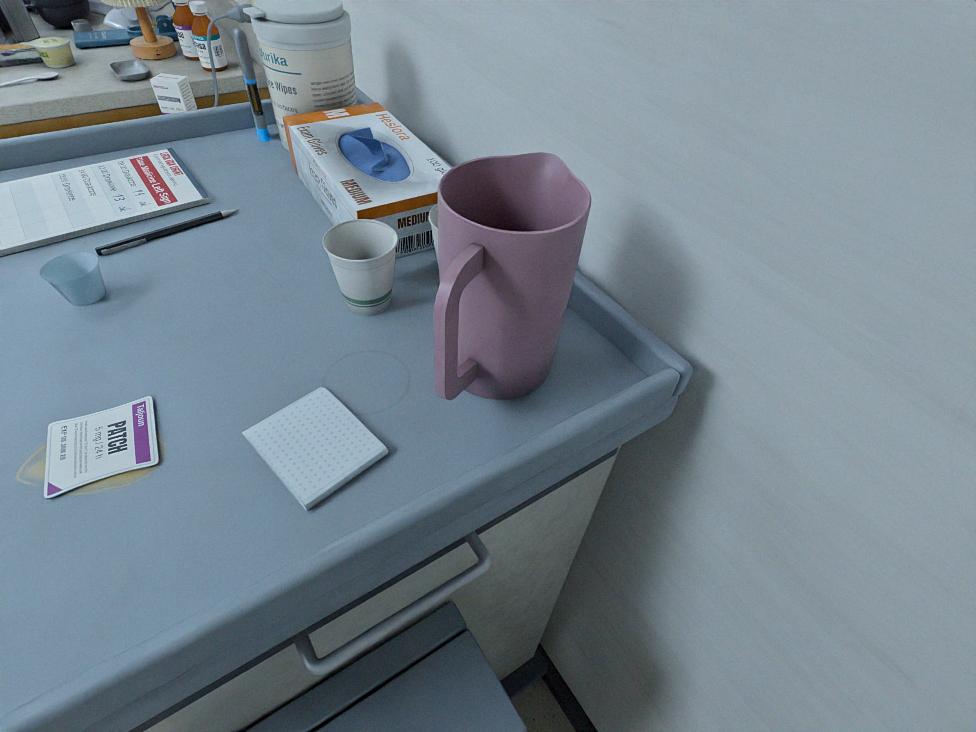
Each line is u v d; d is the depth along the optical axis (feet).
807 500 1.462
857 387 1.230
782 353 1.362
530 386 1.455
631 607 2.532
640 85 1.428
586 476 1.822
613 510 2.347
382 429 1.375
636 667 2.719
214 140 2.427
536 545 2.009
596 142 1.637
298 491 1.209
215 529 1.164
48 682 0.950
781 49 1.106
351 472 1.254
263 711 1.554
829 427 1.326
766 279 1.324
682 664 2.329
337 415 1.364
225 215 1.992
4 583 1.060
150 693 0.962
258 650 1.072
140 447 1.281
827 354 1.262
